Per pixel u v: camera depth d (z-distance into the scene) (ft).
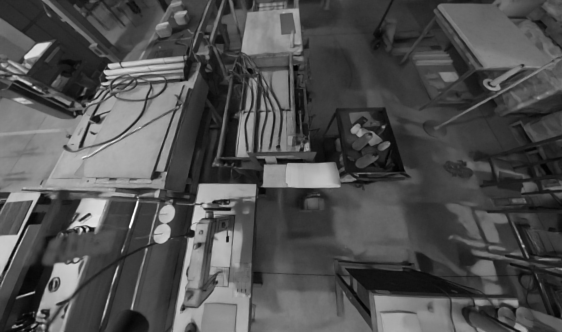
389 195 5.501
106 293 2.433
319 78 7.869
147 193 3.045
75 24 3.955
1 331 2.439
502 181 5.024
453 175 5.517
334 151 5.715
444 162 5.782
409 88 7.222
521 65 3.701
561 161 3.782
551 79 4.790
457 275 4.470
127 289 2.513
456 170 5.500
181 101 3.794
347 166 3.777
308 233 5.253
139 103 3.840
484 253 4.606
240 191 3.450
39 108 7.267
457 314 2.385
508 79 4.876
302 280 4.768
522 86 5.522
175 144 3.393
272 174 2.960
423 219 5.122
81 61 7.416
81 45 8.226
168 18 6.056
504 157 5.661
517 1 6.113
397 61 7.944
